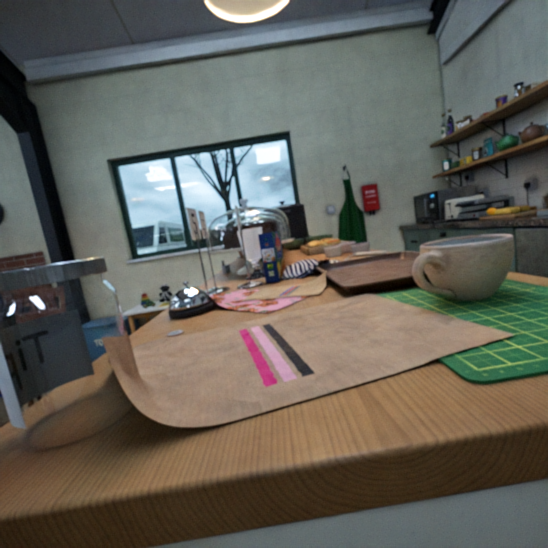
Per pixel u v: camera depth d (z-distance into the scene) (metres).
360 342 0.335
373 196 3.558
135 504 0.175
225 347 0.387
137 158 3.543
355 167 3.552
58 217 3.501
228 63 3.358
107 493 0.179
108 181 3.480
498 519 0.208
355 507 0.180
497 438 0.178
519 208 2.169
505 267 0.382
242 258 2.043
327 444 0.190
